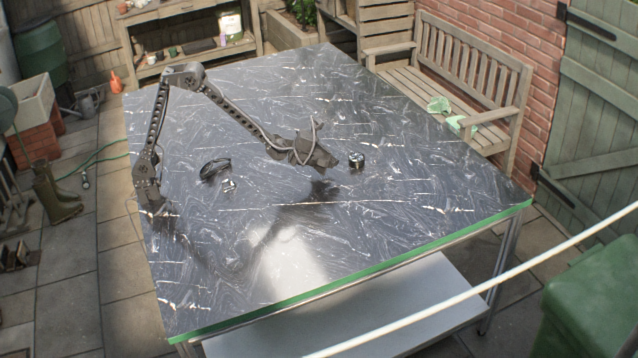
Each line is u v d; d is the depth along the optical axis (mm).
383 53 3517
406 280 2119
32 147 3518
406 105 2156
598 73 1979
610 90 1912
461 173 1719
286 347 1878
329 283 1354
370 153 1860
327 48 2790
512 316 2157
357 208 1604
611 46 1836
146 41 4821
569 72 2149
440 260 2198
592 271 1224
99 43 4608
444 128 1977
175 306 1311
